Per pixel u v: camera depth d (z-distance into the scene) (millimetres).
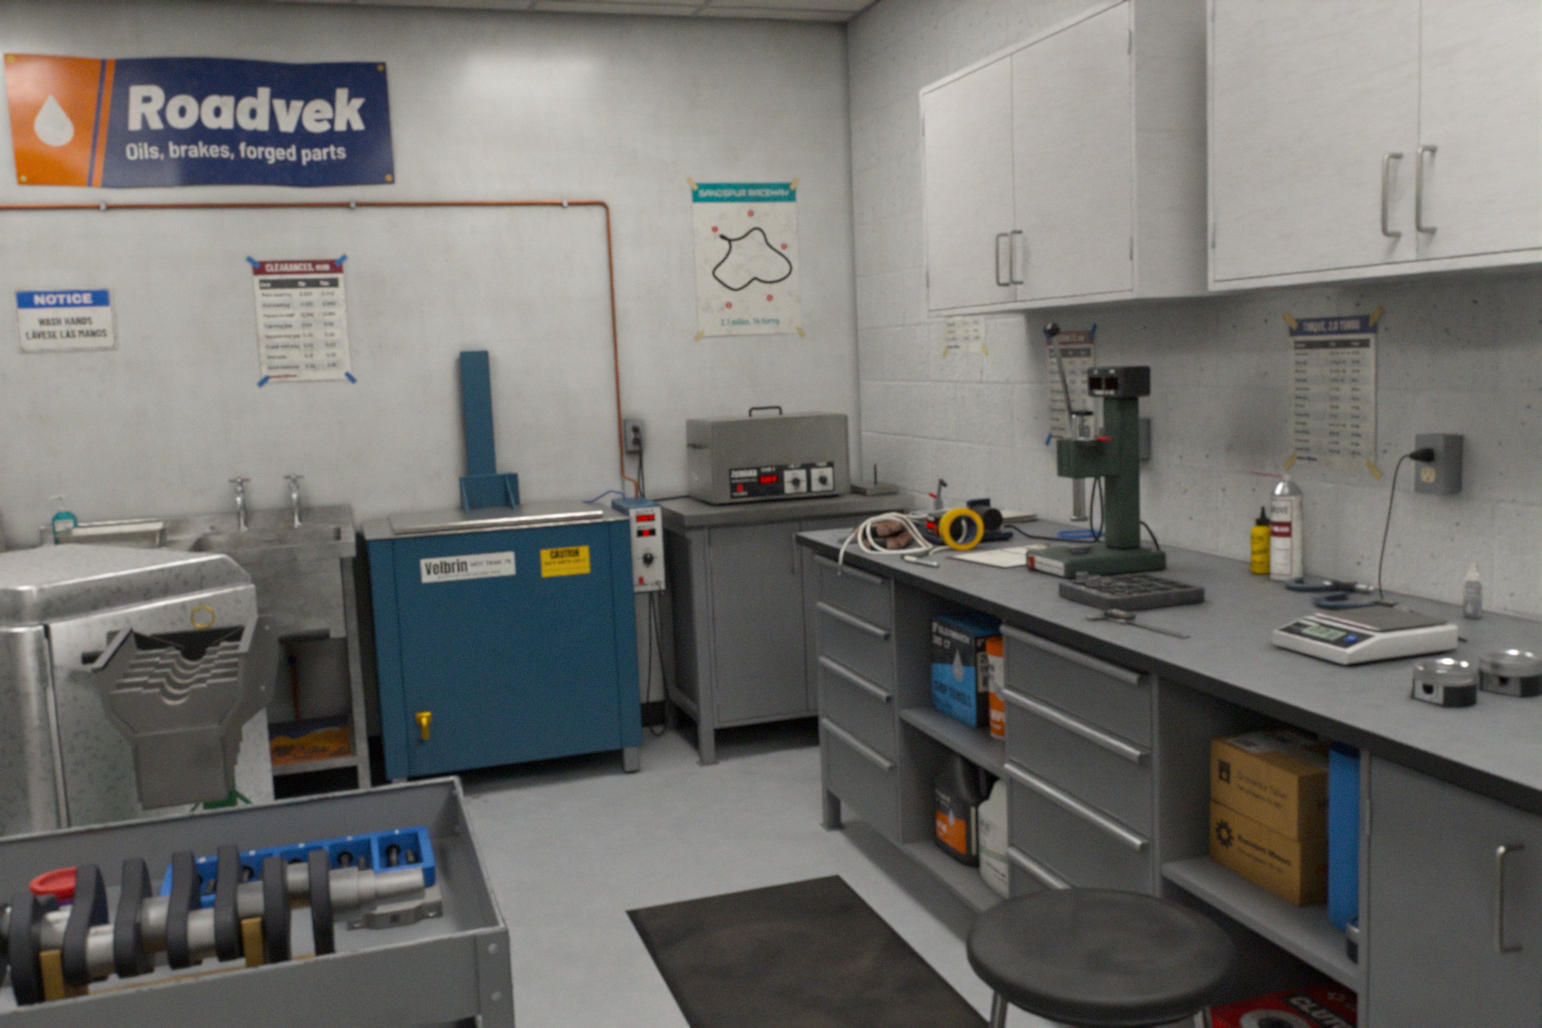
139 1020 1279
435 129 4796
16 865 1728
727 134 5128
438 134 4801
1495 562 2490
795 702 4818
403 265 4809
